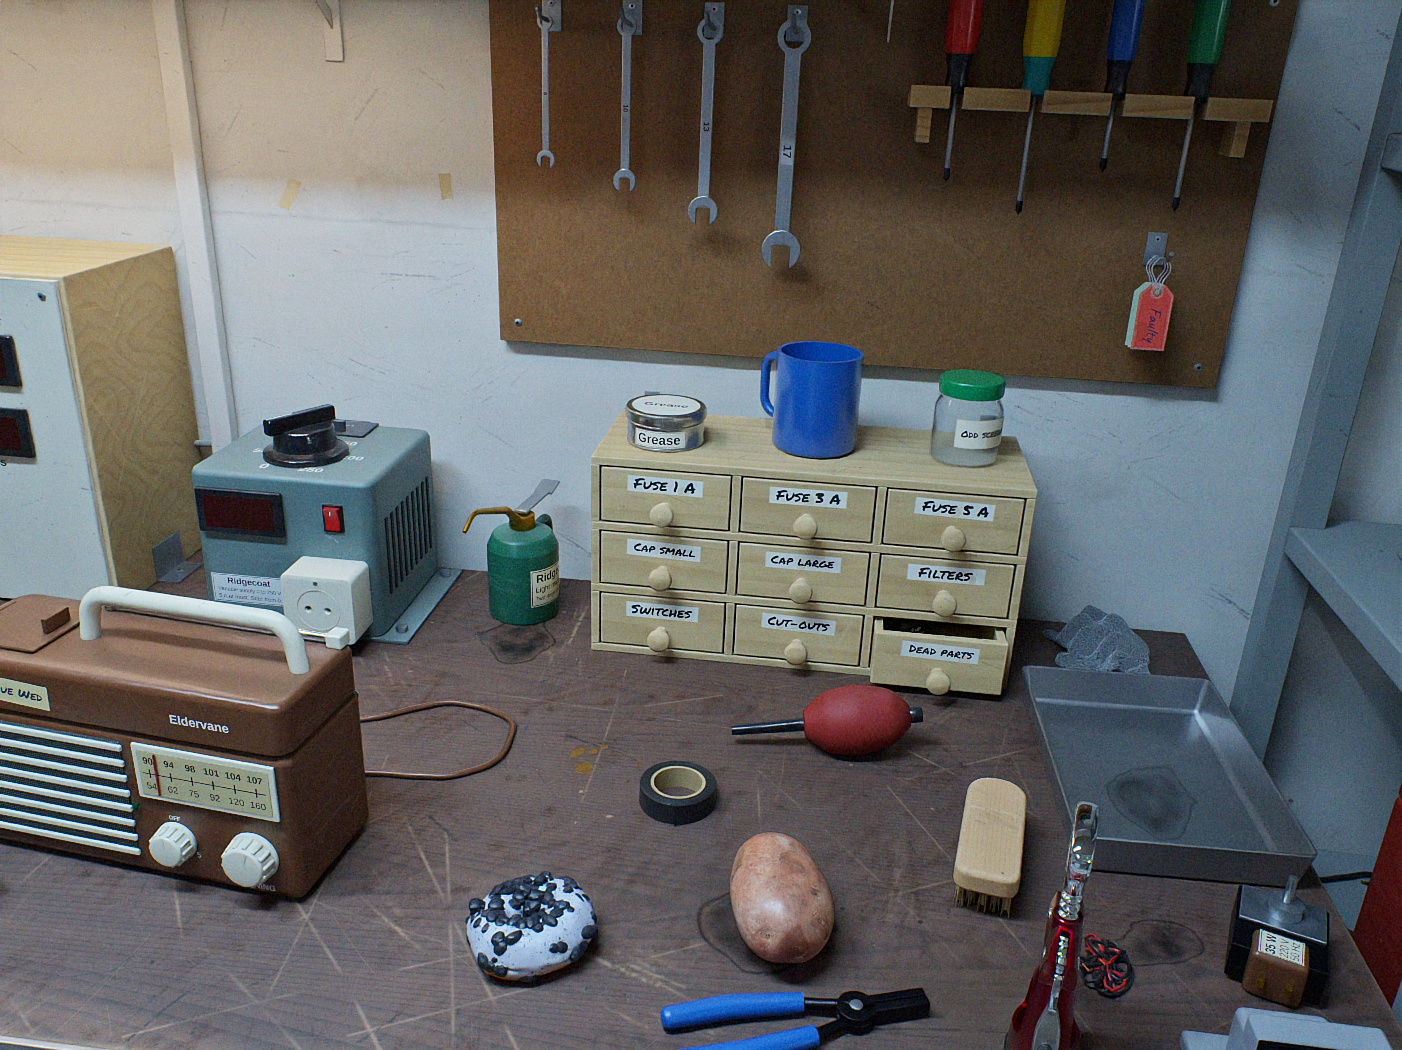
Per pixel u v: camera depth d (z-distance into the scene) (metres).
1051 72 1.026
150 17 1.119
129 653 0.777
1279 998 0.729
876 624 1.068
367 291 1.197
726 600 1.085
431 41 1.095
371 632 1.118
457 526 1.287
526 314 1.170
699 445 1.080
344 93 1.124
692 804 0.873
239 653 0.782
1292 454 1.116
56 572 1.149
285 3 1.099
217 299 1.211
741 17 1.041
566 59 1.073
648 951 0.754
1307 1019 0.657
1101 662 1.114
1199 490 1.167
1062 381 1.142
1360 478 1.142
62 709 0.762
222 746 0.742
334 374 1.237
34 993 0.704
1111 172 1.051
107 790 0.776
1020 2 1.008
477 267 1.173
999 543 1.029
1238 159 1.034
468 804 0.891
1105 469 1.171
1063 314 1.104
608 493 1.058
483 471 1.258
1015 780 0.948
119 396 1.132
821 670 1.100
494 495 1.267
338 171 1.153
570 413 1.220
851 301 1.125
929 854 0.856
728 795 0.914
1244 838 0.884
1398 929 0.976
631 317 1.158
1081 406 1.150
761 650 1.100
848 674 1.098
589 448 1.232
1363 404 1.115
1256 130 1.023
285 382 1.247
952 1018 0.712
